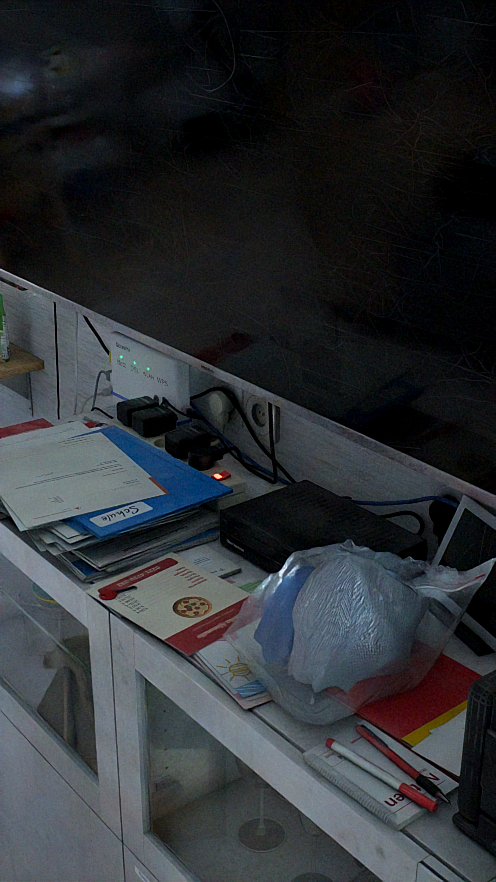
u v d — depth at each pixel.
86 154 1.767
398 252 1.274
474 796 1.032
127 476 1.636
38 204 1.963
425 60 1.143
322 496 1.598
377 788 1.109
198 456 1.708
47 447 1.731
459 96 1.123
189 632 1.365
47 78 1.784
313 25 1.256
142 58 1.551
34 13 1.747
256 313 1.542
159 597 1.438
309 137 1.328
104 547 1.531
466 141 1.137
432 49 1.130
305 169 1.354
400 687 1.233
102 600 1.430
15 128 1.934
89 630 1.486
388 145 1.228
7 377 2.467
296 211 1.396
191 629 1.371
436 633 1.379
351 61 1.228
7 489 1.595
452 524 1.441
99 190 1.773
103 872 1.659
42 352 2.413
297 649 1.192
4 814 1.969
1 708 1.843
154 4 1.484
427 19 1.122
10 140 1.966
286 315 1.488
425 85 1.155
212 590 1.454
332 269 1.379
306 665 1.196
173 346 1.755
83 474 1.642
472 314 1.214
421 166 1.199
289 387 1.540
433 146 1.175
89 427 1.962
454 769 1.132
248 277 1.528
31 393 2.505
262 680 1.245
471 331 1.224
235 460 1.846
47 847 1.830
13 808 1.921
